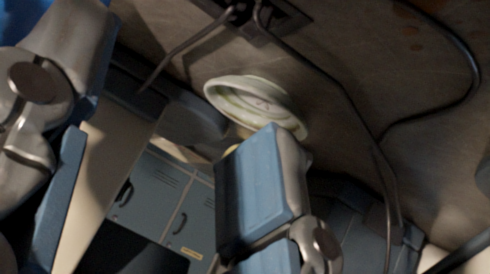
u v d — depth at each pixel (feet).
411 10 0.858
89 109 0.296
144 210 8.291
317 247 0.367
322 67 1.213
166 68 1.707
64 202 0.245
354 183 1.878
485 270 1.124
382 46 1.020
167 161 8.480
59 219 0.238
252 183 0.407
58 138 0.277
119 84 1.667
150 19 1.402
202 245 8.659
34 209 0.245
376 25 0.965
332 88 1.291
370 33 0.998
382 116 1.310
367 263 1.910
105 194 1.763
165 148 2.896
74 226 1.738
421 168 1.512
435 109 1.156
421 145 1.365
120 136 1.763
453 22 0.861
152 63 1.724
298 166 0.414
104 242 2.062
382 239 1.946
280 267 0.344
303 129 1.415
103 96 1.733
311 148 1.795
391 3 0.887
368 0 0.908
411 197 1.797
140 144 1.789
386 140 1.438
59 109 0.269
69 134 0.269
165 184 8.446
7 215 0.228
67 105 0.275
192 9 1.238
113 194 1.772
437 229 2.014
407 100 1.175
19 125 0.253
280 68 1.319
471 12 0.820
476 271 1.145
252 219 0.387
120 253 2.081
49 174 0.247
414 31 0.925
